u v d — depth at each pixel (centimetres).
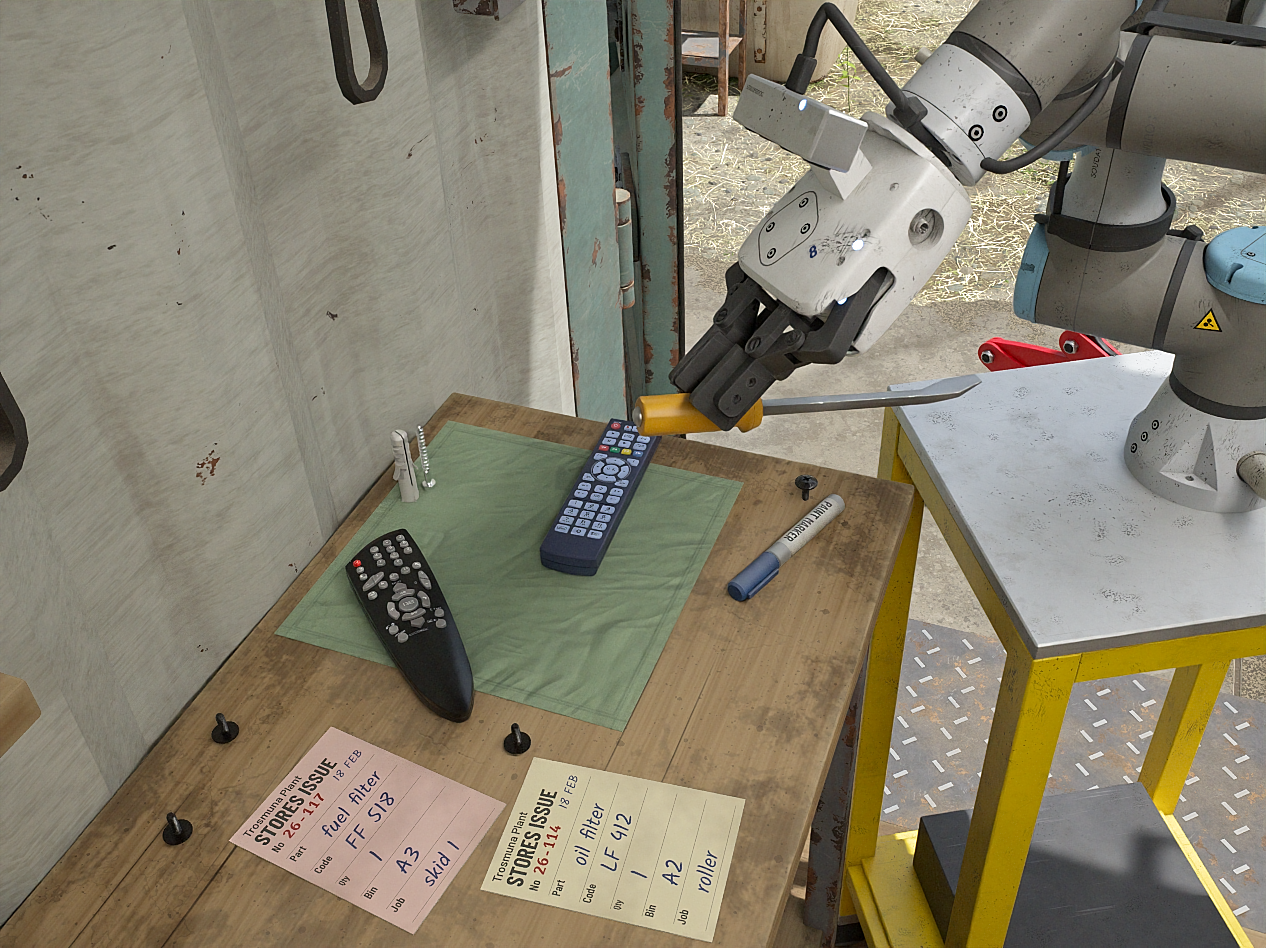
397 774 85.7
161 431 86.7
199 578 94.7
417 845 81.3
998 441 111.5
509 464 111.8
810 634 94.4
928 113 63.6
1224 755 198.8
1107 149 92.9
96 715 85.2
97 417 82.7
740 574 97.3
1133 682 211.1
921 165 62.7
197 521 92.2
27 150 72.4
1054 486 106.4
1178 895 144.8
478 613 97.4
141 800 85.2
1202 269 96.2
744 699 89.7
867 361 288.3
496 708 90.0
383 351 112.6
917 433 112.9
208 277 85.0
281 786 85.4
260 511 96.2
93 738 84.3
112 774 87.1
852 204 64.4
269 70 92.1
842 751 123.8
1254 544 100.0
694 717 88.7
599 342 157.4
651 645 94.1
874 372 284.7
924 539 240.8
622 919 76.6
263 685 92.7
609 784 84.4
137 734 92.8
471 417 117.7
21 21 69.2
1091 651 94.4
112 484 85.3
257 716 90.4
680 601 97.5
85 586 84.8
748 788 83.8
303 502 101.6
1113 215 95.5
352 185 102.5
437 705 88.6
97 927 77.9
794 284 64.8
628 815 82.4
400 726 89.1
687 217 347.2
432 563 102.1
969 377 73.2
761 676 91.4
